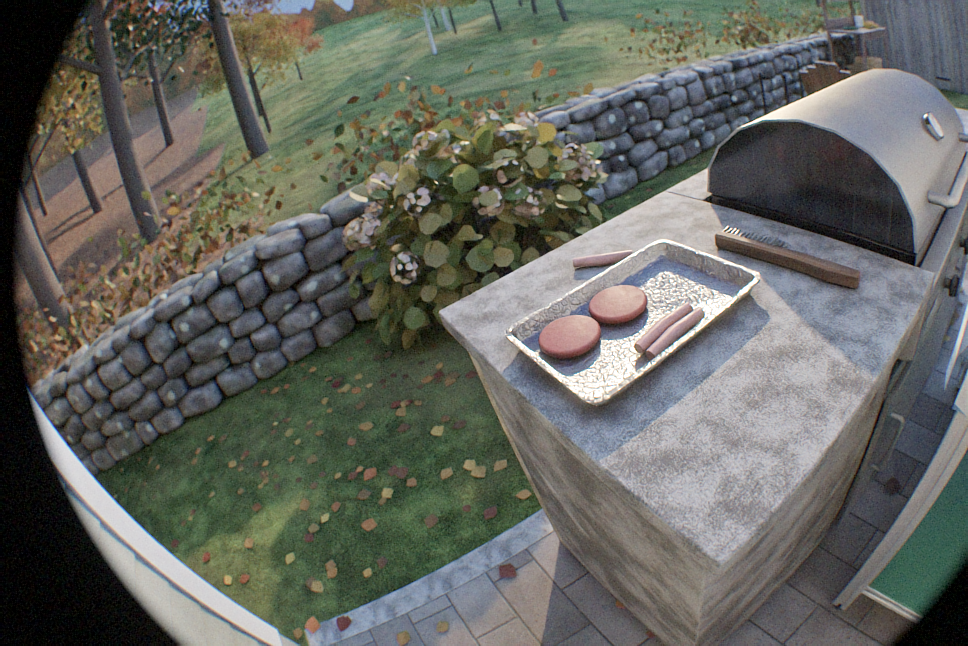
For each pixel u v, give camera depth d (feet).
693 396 1.808
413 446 5.961
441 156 8.034
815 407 1.536
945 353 4.389
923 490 1.609
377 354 8.157
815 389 1.610
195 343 7.219
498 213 7.249
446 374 7.205
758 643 2.603
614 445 1.707
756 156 2.769
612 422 1.814
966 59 12.448
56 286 9.534
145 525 4.859
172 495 5.545
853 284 2.004
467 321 2.744
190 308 7.214
